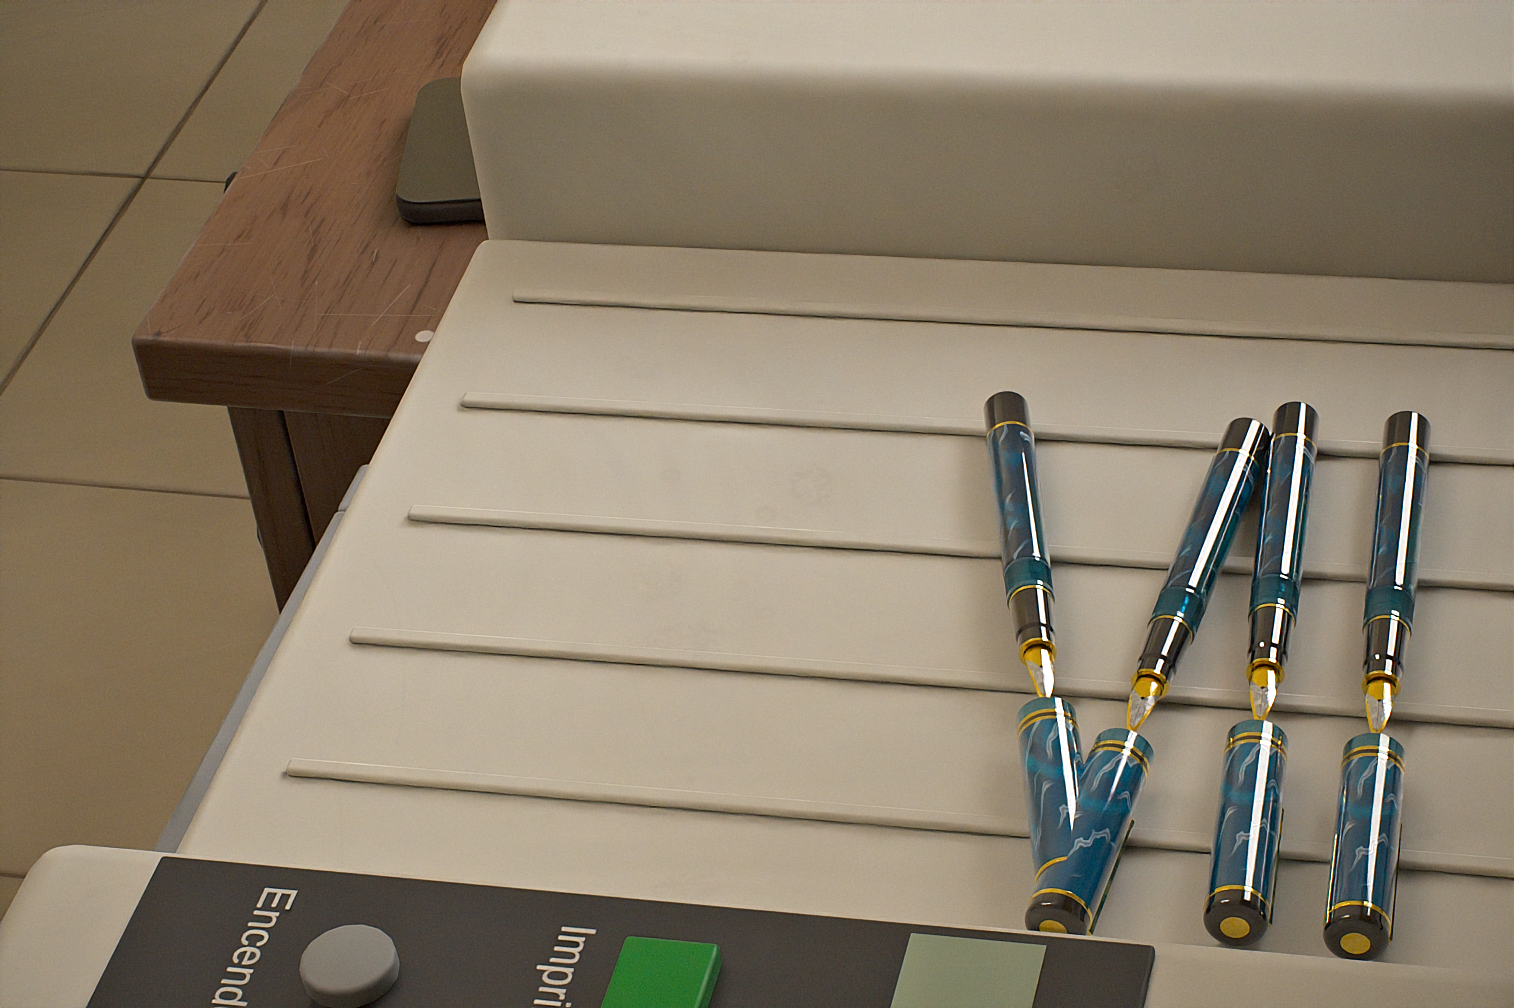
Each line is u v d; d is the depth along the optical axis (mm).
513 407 786
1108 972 576
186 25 2685
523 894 604
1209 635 705
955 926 590
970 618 717
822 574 732
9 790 2042
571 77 810
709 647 719
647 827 681
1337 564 714
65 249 2468
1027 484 732
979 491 747
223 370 1088
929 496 748
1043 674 690
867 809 675
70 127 2591
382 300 1090
